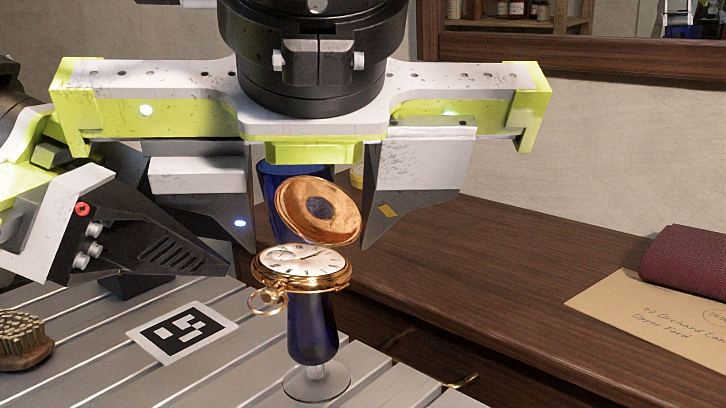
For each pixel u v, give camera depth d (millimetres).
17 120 248
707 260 621
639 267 645
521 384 600
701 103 694
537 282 673
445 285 678
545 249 746
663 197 755
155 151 238
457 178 251
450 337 647
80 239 225
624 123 760
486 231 804
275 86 204
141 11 1468
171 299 687
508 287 666
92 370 571
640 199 776
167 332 624
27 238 223
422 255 749
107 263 248
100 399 541
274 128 210
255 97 213
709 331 568
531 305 630
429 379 531
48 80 2004
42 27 1904
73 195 221
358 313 744
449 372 665
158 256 254
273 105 210
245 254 884
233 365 573
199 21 1317
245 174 239
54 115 258
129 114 226
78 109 220
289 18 184
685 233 683
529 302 635
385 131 218
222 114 230
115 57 1633
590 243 755
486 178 929
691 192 731
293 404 511
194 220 312
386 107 220
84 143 233
